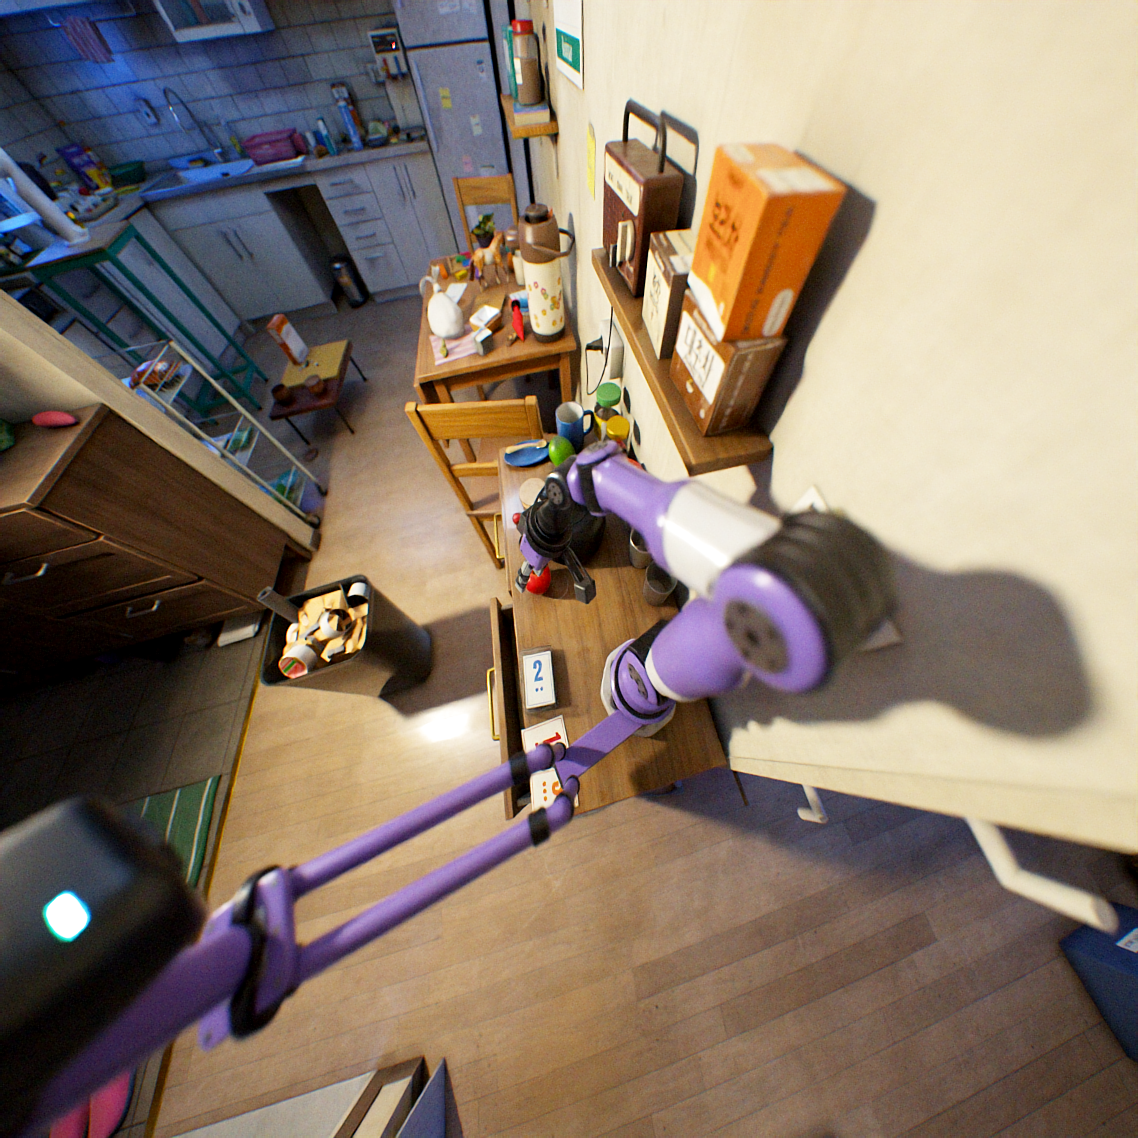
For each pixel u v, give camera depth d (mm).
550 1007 916
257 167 2052
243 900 179
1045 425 123
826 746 283
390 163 2161
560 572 644
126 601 1070
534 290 991
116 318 1754
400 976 952
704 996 914
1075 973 890
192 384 2134
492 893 1038
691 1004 908
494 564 1525
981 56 120
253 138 2098
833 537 113
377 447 1987
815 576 106
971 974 903
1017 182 118
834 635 101
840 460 222
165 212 2044
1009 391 132
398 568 1594
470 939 988
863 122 166
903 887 999
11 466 773
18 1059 77
